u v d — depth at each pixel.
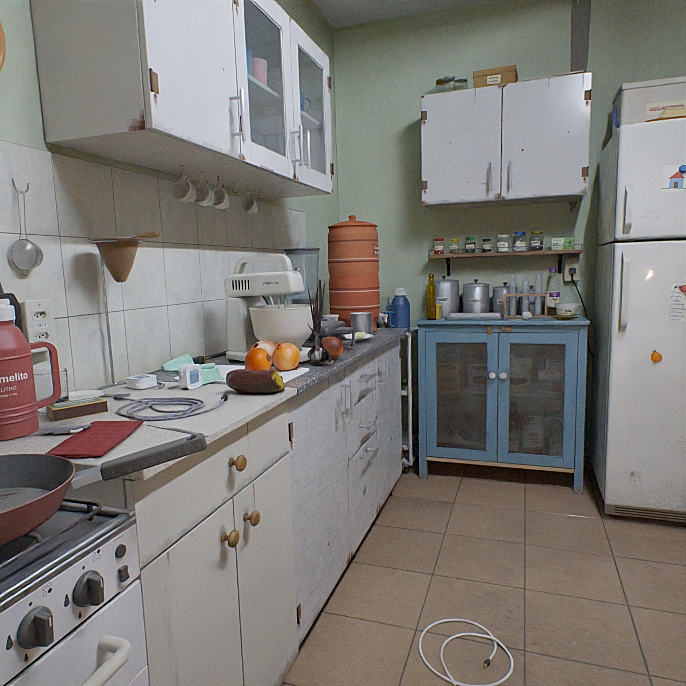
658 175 2.142
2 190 1.188
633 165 2.164
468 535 2.339
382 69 3.109
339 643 1.690
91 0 1.202
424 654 1.632
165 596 0.934
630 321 2.246
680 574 2.008
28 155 1.248
